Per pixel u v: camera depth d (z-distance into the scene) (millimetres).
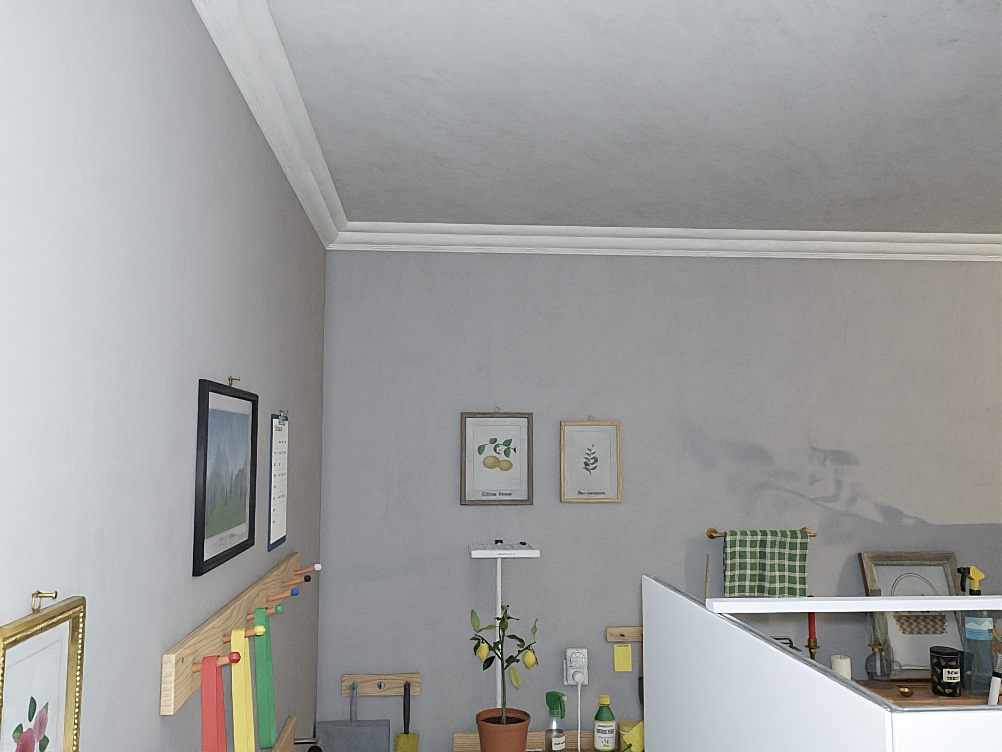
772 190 2669
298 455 2517
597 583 3088
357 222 3050
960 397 3243
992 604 1344
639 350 3171
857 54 1745
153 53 1190
